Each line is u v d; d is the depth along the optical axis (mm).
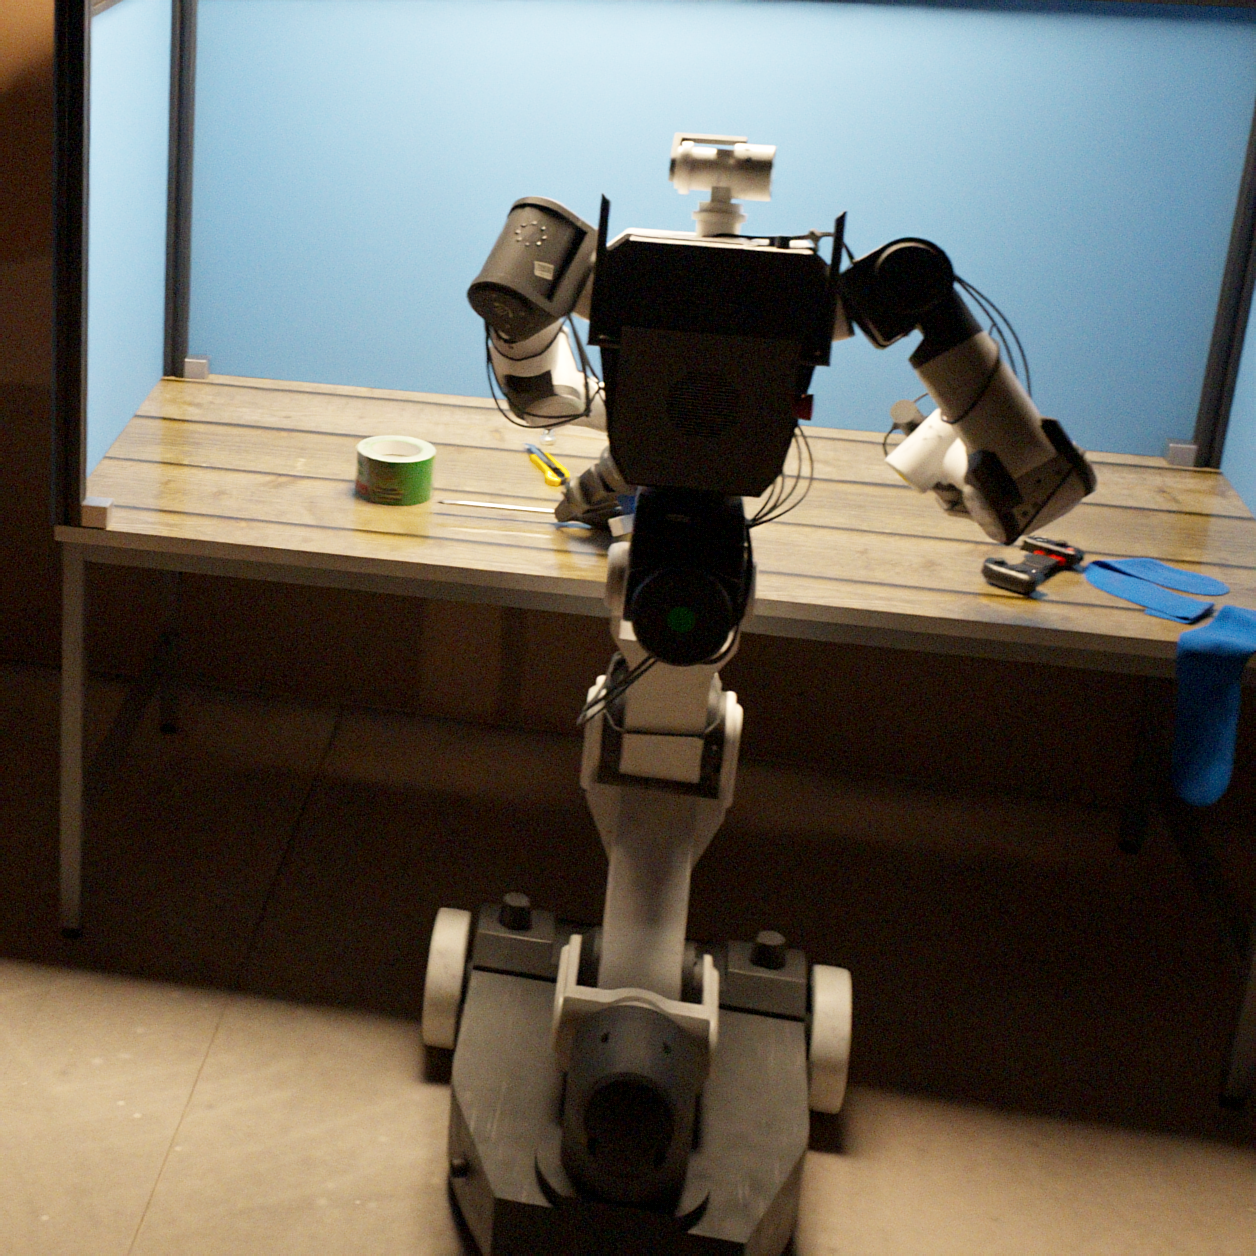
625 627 2743
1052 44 3388
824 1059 2935
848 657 3908
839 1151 2951
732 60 3509
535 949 3049
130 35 3384
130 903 3519
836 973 3010
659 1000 2696
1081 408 3551
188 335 3867
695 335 2423
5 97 4004
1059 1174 2912
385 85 3653
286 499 3297
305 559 3109
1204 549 3164
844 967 3376
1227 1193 2881
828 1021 2945
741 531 2502
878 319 2468
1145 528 3240
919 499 3342
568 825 3784
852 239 3552
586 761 2913
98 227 3289
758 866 3662
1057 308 3510
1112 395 3533
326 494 3320
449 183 3679
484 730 4123
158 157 3671
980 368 2468
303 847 3698
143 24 3467
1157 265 3454
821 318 2495
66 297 3072
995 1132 2995
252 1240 2763
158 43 3589
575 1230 2582
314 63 3669
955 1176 2905
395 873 3622
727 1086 2810
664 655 2452
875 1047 3178
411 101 3651
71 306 3081
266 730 4108
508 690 4104
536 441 3569
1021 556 3127
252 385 3829
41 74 3972
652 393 2461
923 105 3461
